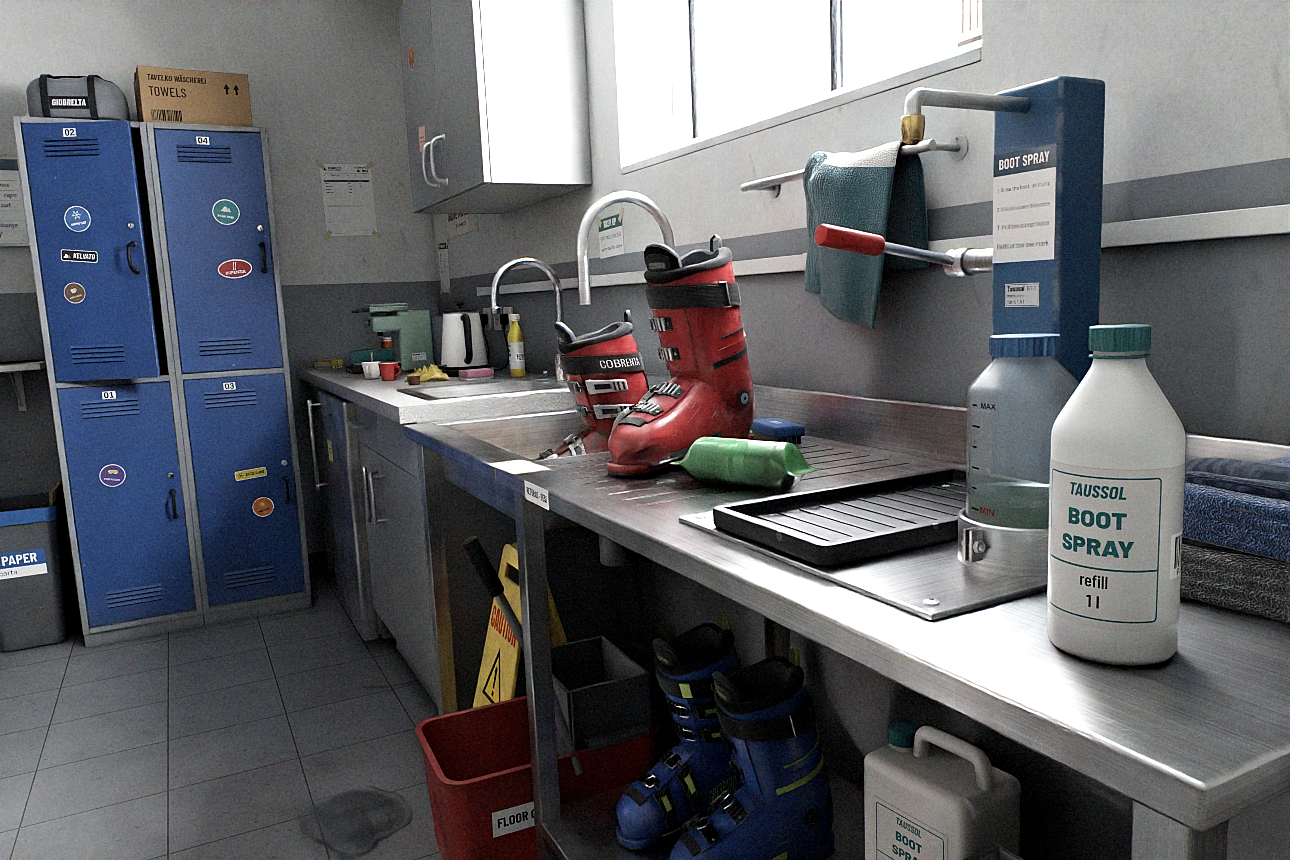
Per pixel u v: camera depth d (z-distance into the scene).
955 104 1.017
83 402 3.127
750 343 1.931
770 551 0.945
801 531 0.992
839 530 0.988
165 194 3.175
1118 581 0.630
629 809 1.525
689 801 1.523
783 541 0.927
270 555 3.461
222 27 3.611
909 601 0.777
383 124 3.930
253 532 3.425
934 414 1.435
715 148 1.974
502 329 3.350
